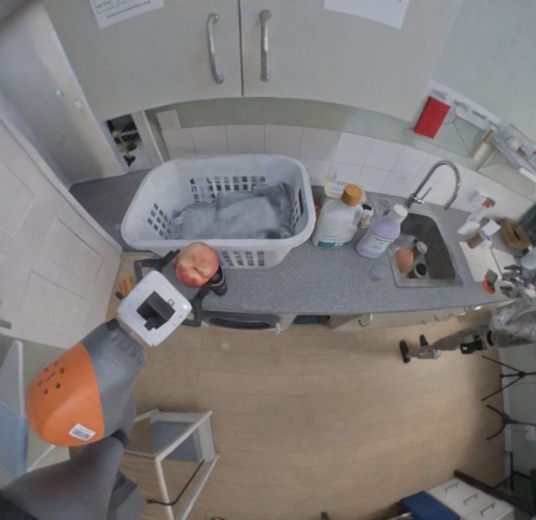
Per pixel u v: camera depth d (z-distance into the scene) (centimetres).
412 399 117.6
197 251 35.7
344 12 16.8
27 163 58.7
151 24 17.4
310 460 100.2
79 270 115.2
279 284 68.4
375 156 73.5
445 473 77.8
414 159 70.7
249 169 66.5
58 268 94.2
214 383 126.8
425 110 44.5
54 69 81.6
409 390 121.5
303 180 57.3
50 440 9.6
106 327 22.2
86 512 6.5
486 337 68.4
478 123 44.2
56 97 108.2
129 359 21.9
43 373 13.8
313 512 76.6
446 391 116.7
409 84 26.3
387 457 96.0
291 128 66.6
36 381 12.7
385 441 103.2
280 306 64.9
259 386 127.2
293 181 65.7
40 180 71.3
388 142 66.2
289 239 47.1
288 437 109.5
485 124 43.1
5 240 52.3
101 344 20.0
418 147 65.3
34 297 72.5
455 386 117.5
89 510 6.9
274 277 69.6
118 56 21.1
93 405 15.3
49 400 11.7
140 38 19.2
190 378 127.3
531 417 63.5
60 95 107.1
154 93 30.9
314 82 30.5
